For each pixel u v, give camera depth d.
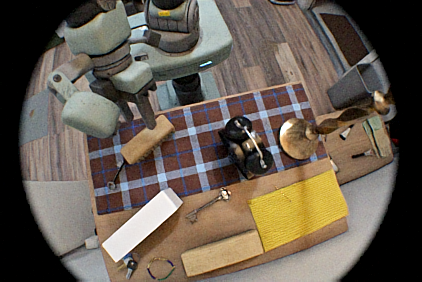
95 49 0.182
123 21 0.196
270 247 0.365
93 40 0.172
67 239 0.688
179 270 0.356
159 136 0.369
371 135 0.841
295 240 0.370
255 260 0.362
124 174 0.394
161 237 0.370
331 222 0.376
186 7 0.423
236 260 0.322
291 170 0.401
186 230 0.373
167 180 0.393
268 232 0.371
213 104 0.430
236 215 0.381
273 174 0.399
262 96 0.435
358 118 0.219
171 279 0.351
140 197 0.385
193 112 0.425
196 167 0.399
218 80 1.429
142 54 0.542
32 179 1.248
